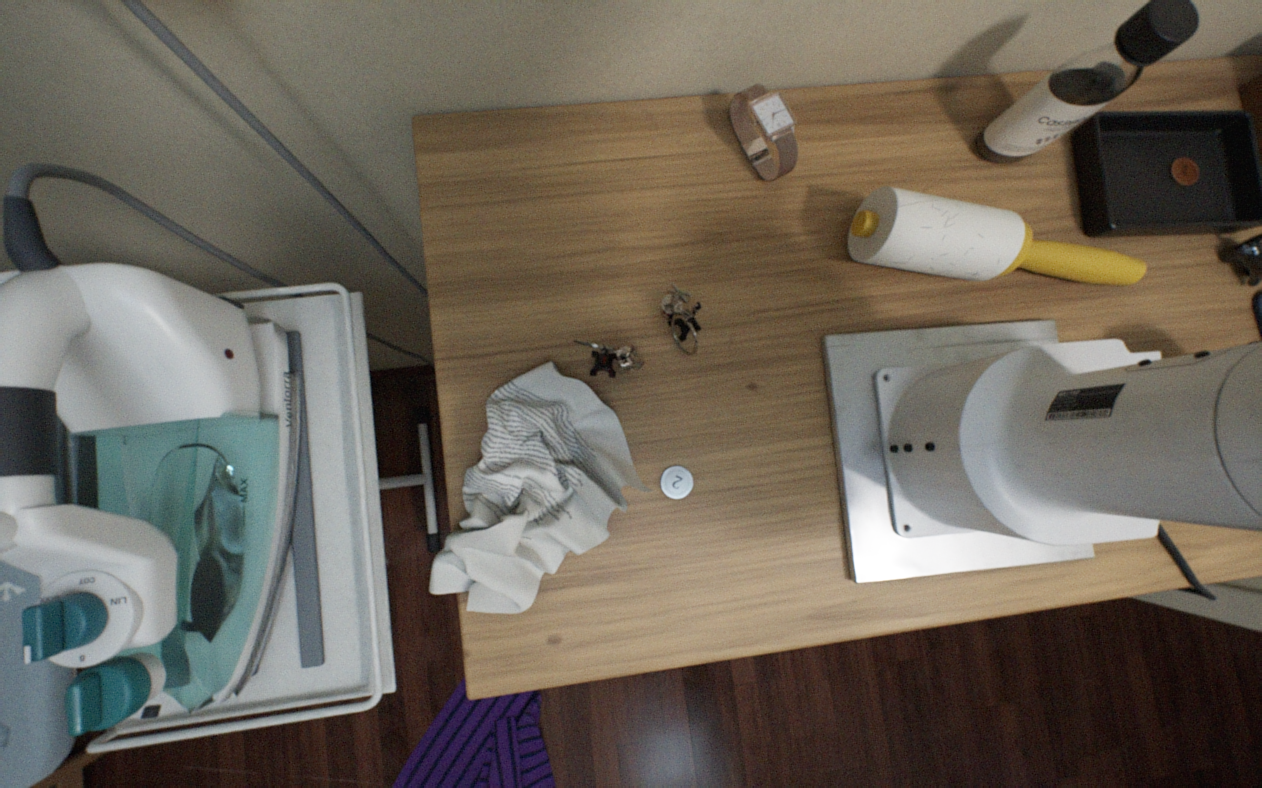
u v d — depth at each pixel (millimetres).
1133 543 364
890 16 330
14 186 243
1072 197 387
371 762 1144
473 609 306
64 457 367
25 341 230
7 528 215
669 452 349
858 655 1235
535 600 334
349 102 345
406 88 339
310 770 1135
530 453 318
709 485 349
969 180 383
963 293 374
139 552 259
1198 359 198
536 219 359
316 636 357
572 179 363
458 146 360
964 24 344
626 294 358
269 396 347
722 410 354
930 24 341
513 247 356
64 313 245
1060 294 379
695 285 362
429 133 360
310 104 343
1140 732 1261
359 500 352
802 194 374
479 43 311
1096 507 240
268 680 358
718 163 372
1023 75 395
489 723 1165
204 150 375
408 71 325
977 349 361
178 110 334
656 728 1190
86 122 334
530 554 314
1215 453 179
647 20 309
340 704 1151
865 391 353
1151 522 278
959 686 1244
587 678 332
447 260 352
